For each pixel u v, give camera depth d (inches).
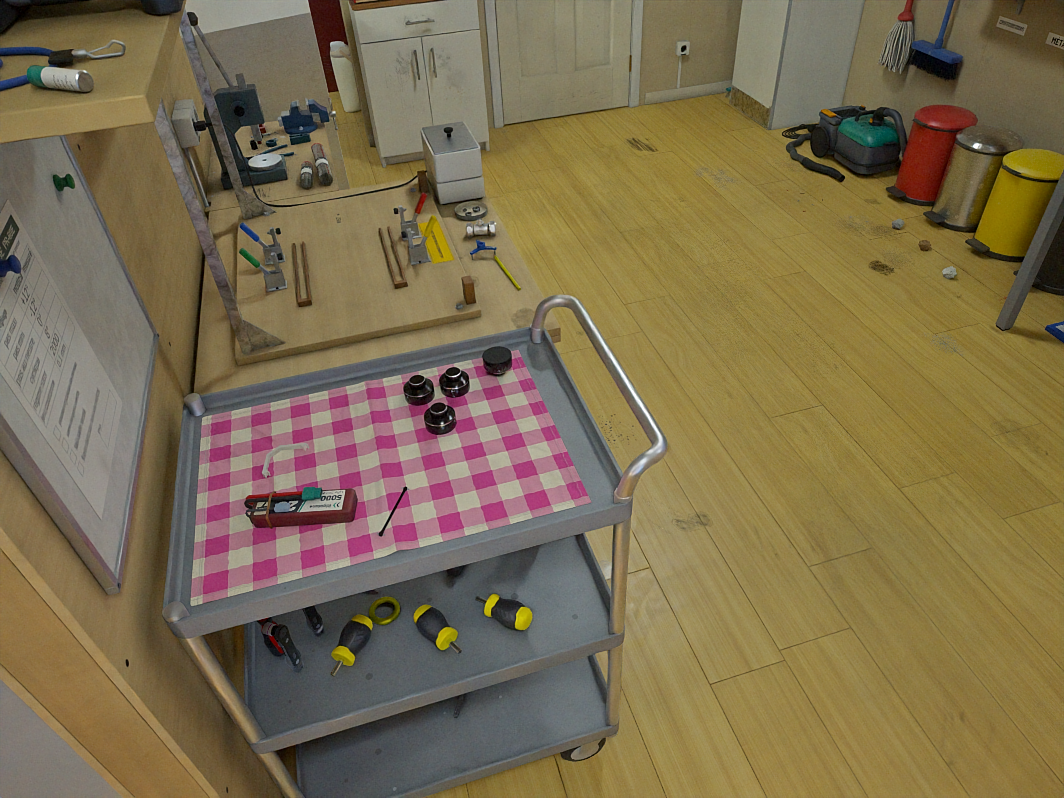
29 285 31.48
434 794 60.18
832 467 85.46
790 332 105.20
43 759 42.32
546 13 155.55
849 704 64.44
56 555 29.38
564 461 43.54
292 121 89.91
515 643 49.16
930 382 95.92
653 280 116.86
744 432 90.33
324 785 55.31
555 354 50.14
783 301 111.08
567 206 137.04
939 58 129.76
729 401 94.70
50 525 29.45
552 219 133.46
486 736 57.60
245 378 54.52
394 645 49.40
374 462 43.99
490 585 52.67
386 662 48.49
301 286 62.50
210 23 107.03
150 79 21.44
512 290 62.05
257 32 111.23
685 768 60.95
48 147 37.12
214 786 40.95
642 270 119.23
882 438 88.63
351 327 57.67
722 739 62.61
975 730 62.34
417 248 63.89
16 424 27.81
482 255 66.59
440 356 51.55
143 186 54.66
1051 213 92.08
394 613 50.87
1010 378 95.91
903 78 142.77
